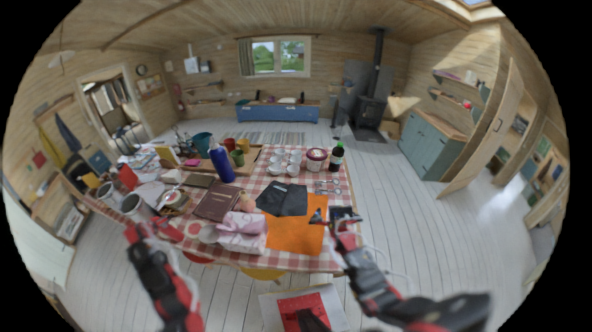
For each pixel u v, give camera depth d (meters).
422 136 1.699
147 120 2.602
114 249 0.966
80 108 1.038
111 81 2.514
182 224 0.606
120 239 1.082
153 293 0.171
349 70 2.406
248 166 0.909
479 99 0.840
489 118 0.835
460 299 0.066
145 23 0.818
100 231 1.084
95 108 2.322
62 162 0.810
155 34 1.300
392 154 2.219
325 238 0.567
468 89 0.957
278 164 0.852
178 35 1.622
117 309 0.435
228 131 2.868
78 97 0.924
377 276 0.265
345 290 0.878
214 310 0.736
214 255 0.507
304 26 1.839
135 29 0.843
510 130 1.168
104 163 1.677
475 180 1.652
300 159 0.902
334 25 1.689
